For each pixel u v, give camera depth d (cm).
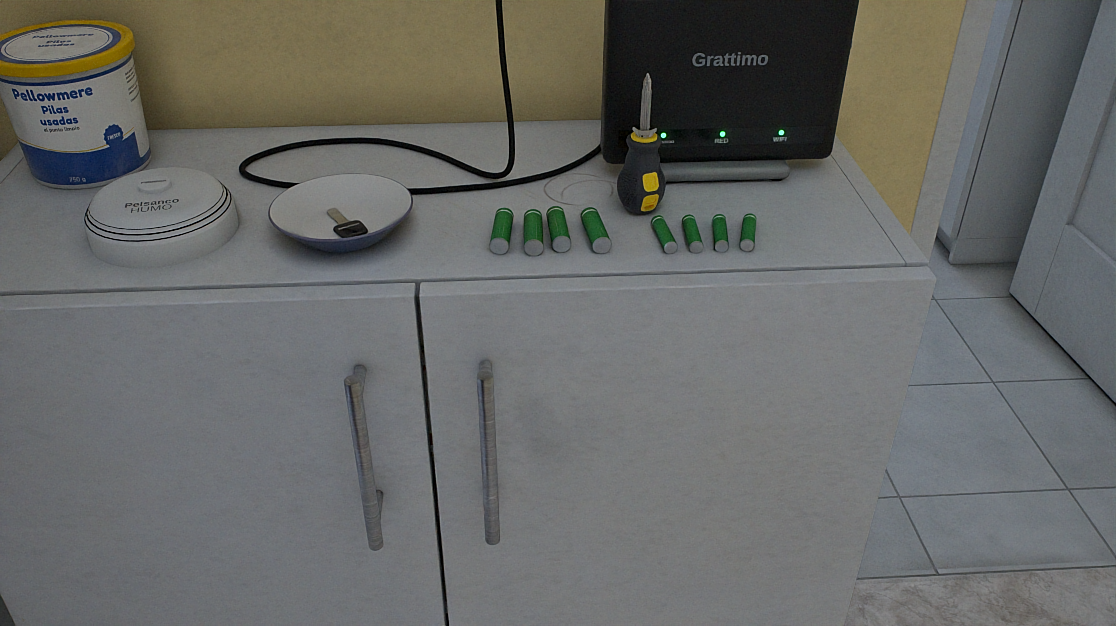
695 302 70.9
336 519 81.0
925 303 72.2
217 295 68.9
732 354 73.8
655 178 76.3
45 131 78.4
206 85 90.1
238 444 75.7
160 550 81.8
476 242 74.7
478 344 71.8
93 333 69.0
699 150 82.4
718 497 82.4
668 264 72.2
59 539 80.3
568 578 87.0
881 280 70.9
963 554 158.8
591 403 75.7
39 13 85.5
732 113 80.7
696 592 89.3
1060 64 206.3
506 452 78.0
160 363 70.9
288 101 91.5
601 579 87.4
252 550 82.5
